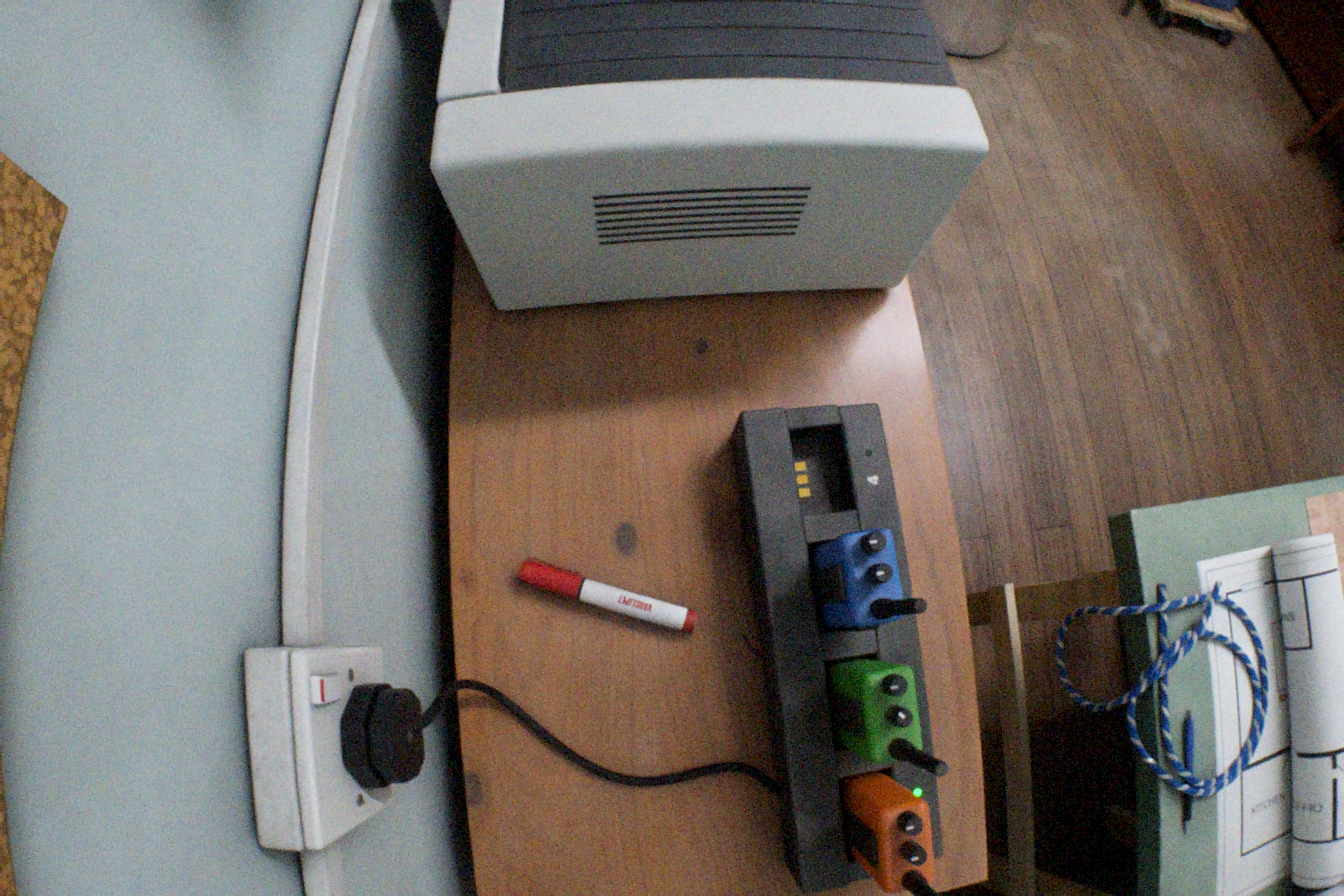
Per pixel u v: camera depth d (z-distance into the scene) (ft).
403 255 1.627
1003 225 5.176
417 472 1.673
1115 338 4.959
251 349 0.902
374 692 0.923
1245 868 1.697
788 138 1.174
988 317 4.949
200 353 0.768
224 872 0.656
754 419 1.515
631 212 1.359
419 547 1.638
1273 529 2.016
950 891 3.910
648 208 1.353
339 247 1.112
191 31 0.672
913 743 1.140
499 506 1.657
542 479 1.676
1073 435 4.733
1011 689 3.473
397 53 1.524
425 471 1.740
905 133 1.184
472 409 1.716
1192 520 2.017
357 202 1.319
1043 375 4.846
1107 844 3.972
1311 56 5.661
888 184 1.309
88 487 0.546
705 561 1.638
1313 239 5.439
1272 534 2.011
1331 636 1.687
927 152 1.203
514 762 1.507
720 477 1.689
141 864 0.515
